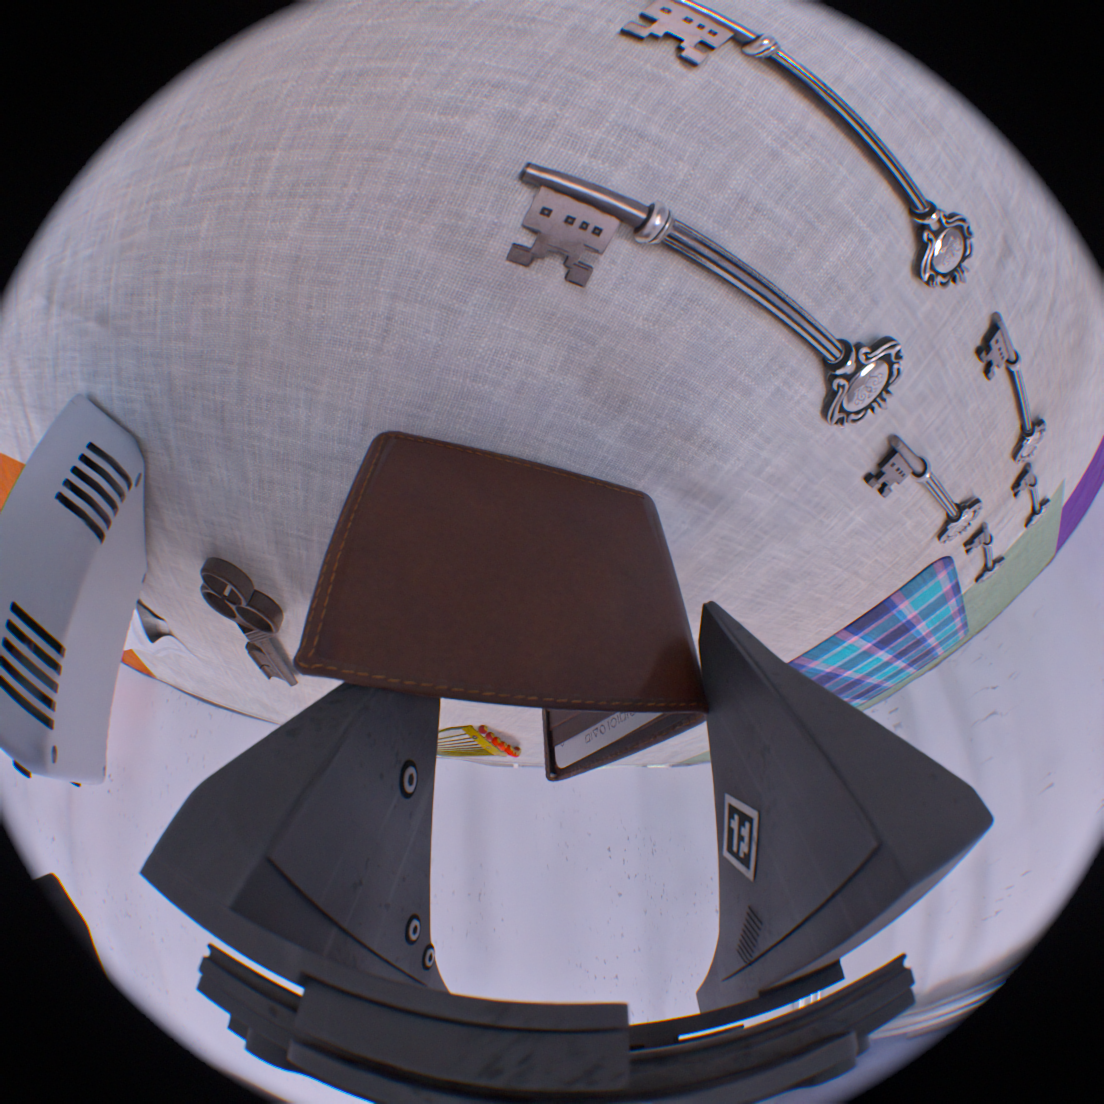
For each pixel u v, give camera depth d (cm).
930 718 36.8
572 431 10.8
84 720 5.2
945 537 14.5
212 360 7.3
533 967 27.1
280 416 9.3
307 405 9.2
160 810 19.3
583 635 8.4
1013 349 5.7
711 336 8.6
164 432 8.4
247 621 14.9
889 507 13.5
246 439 9.6
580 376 9.5
